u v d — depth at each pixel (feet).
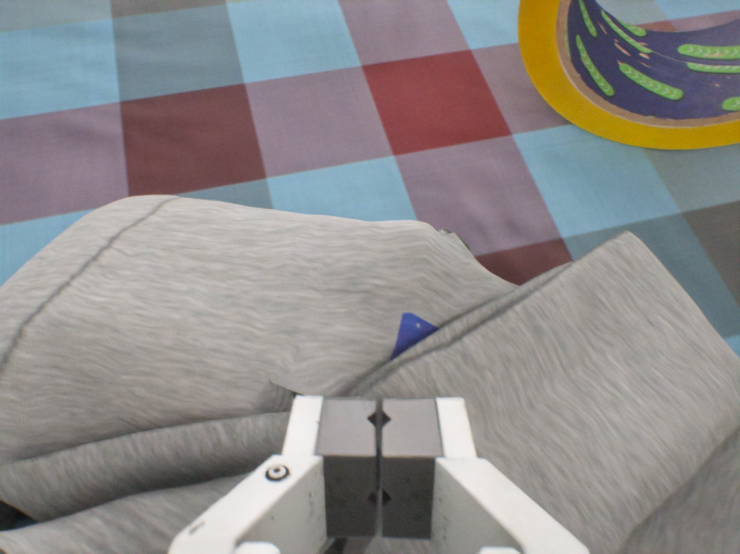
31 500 0.376
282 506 0.262
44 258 0.453
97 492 0.383
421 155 0.648
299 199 0.611
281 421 0.357
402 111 0.677
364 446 0.293
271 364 0.370
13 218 0.582
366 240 0.395
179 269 0.427
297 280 0.393
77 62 0.686
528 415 0.400
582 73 0.614
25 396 0.405
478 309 0.404
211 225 0.455
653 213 0.627
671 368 0.409
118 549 0.342
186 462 0.385
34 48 0.693
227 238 0.440
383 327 0.380
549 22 0.562
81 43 0.701
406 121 0.670
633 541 0.408
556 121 0.682
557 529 0.240
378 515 0.313
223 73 0.690
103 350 0.398
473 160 0.648
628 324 0.430
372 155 0.644
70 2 0.733
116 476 0.378
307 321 0.375
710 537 0.398
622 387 0.406
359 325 0.375
